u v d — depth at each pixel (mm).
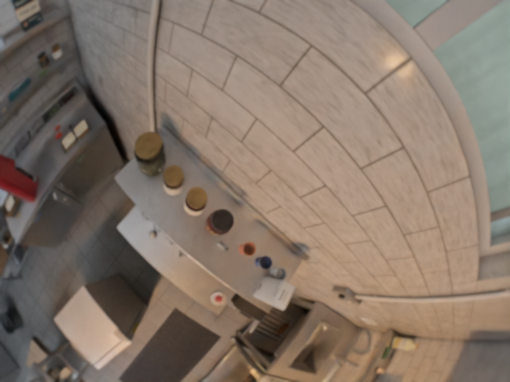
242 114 380
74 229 1301
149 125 714
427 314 458
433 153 179
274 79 272
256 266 672
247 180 574
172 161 645
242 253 657
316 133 311
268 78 276
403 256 371
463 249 206
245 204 677
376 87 181
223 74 316
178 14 217
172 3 192
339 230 477
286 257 725
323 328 1427
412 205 268
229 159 546
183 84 397
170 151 650
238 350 1488
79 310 608
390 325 823
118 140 1442
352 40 149
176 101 471
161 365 1273
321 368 1063
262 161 464
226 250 591
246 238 684
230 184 662
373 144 252
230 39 240
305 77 239
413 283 407
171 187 552
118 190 1636
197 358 1471
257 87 304
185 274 945
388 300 547
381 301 638
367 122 232
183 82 391
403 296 494
